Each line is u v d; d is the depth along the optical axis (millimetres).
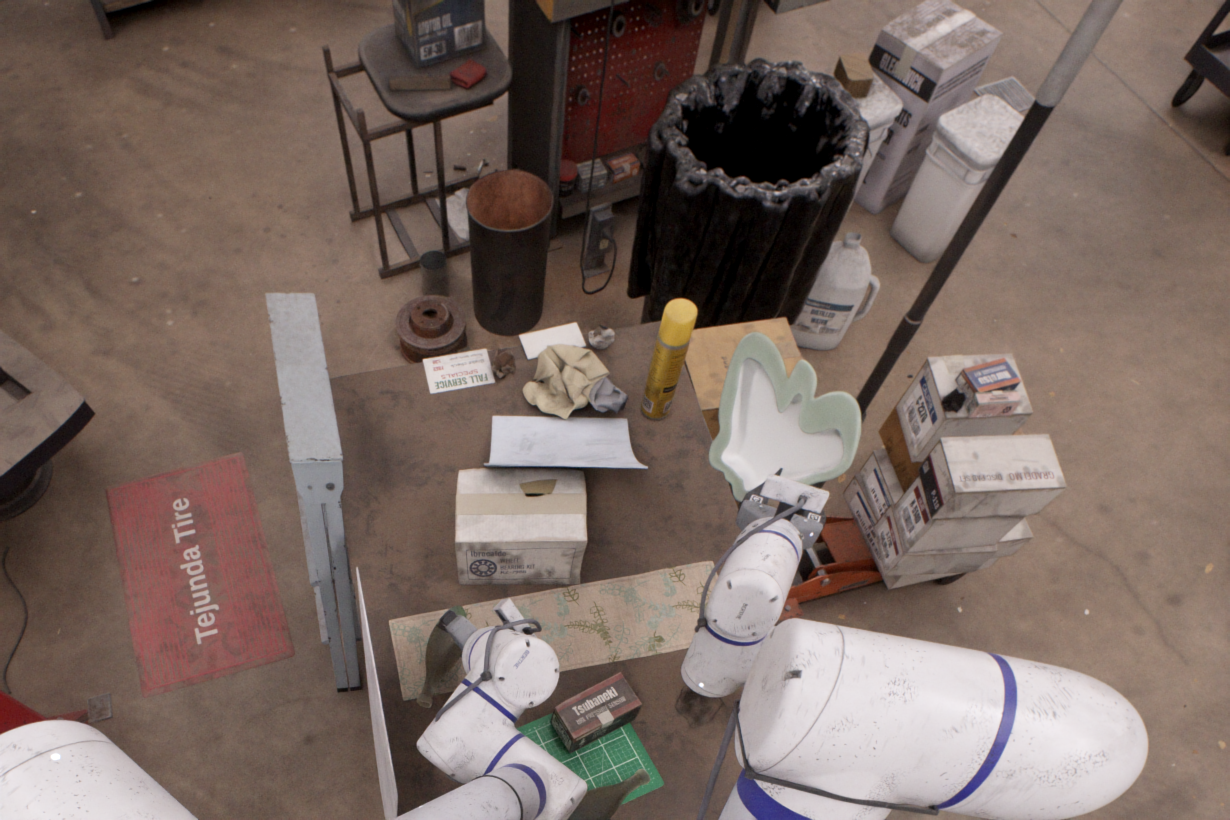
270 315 1246
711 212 1713
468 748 900
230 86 2788
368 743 1946
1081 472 2166
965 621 2021
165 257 2516
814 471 1078
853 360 2314
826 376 2296
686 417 1408
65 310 2450
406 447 1400
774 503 2154
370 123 2707
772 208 1662
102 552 2150
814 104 1789
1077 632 2004
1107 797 440
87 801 410
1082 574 2059
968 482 1461
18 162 2681
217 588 2098
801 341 2309
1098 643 1992
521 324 2338
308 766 1930
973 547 1661
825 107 1776
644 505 1348
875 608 2040
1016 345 2319
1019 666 440
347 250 2508
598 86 2238
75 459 2257
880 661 435
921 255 2418
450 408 1427
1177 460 2172
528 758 886
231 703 1991
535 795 824
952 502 1488
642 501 1351
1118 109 2647
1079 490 2146
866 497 1909
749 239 1733
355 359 2358
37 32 2915
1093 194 2518
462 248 2473
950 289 2397
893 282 2412
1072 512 2123
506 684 881
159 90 2790
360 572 1316
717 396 1496
